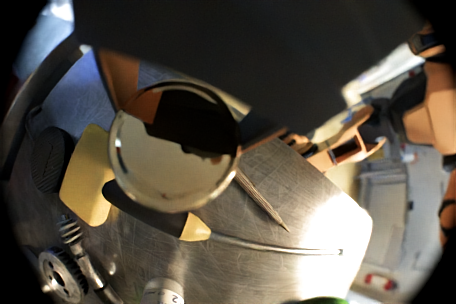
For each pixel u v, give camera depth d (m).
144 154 0.061
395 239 0.592
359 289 0.636
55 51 0.073
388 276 0.492
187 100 0.074
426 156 0.679
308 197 0.168
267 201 0.148
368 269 0.792
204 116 0.075
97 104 0.109
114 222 0.094
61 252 0.051
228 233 0.127
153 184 0.060
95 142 0.083
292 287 0.131
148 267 0.093
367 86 2.281
